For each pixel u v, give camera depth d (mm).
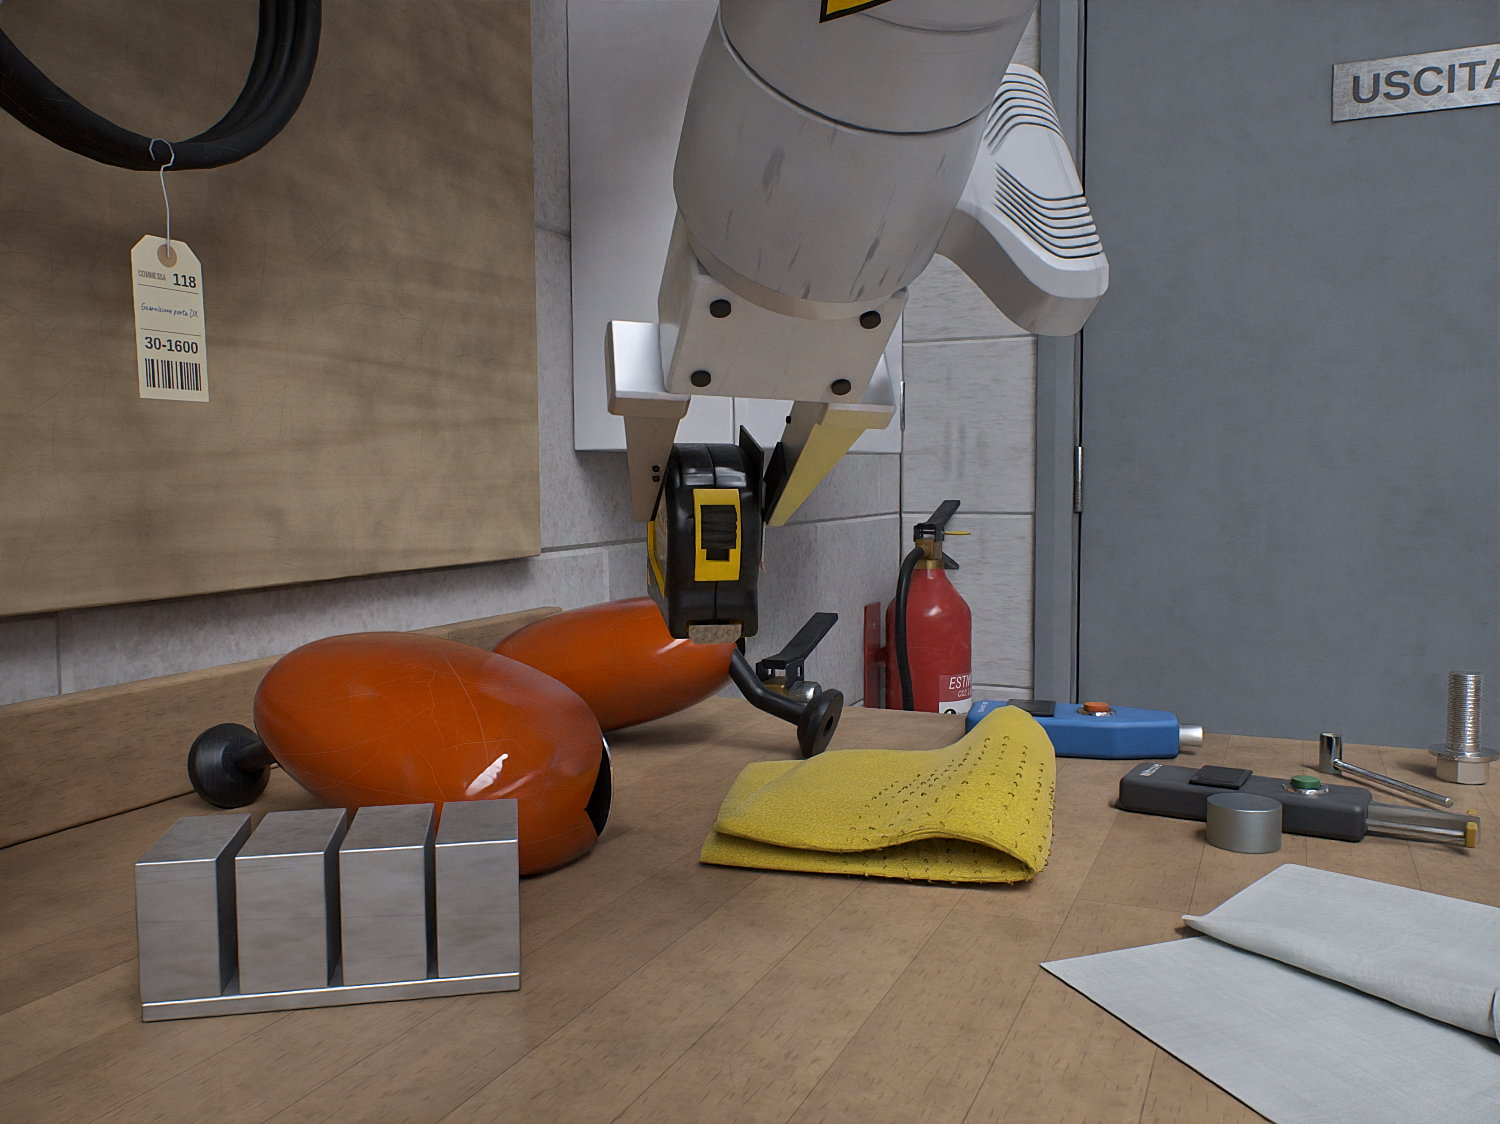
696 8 912
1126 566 1685
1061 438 1694
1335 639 1585
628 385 375
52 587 554
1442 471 1524
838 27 255
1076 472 1695
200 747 585
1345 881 474
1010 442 1736
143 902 357
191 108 618
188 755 586
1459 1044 339
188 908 360
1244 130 1588
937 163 287
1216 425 1626
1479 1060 330
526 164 887
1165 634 1670
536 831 471
